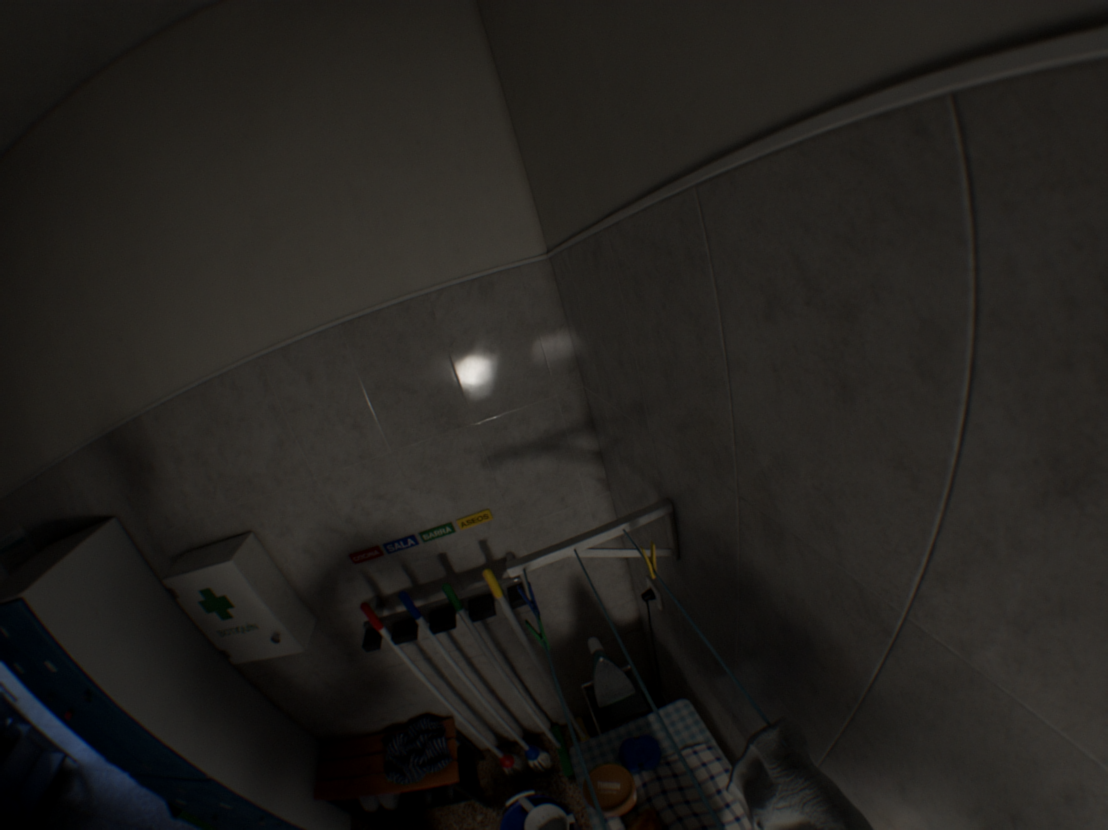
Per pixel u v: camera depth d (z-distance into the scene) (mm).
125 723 444
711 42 218
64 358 576
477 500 1071
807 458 307
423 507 1031
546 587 1226
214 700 794
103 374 644
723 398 418
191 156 599
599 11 317
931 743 171
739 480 435
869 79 131
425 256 863
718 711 760
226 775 637
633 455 825
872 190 167
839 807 169
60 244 493
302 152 701
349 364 878
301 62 621
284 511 915
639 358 619
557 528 1171
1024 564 117
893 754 215
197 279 697
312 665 1066
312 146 705
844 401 248
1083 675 64
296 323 812
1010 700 109
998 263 111
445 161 811
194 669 787
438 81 742
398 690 1195
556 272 929
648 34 274
